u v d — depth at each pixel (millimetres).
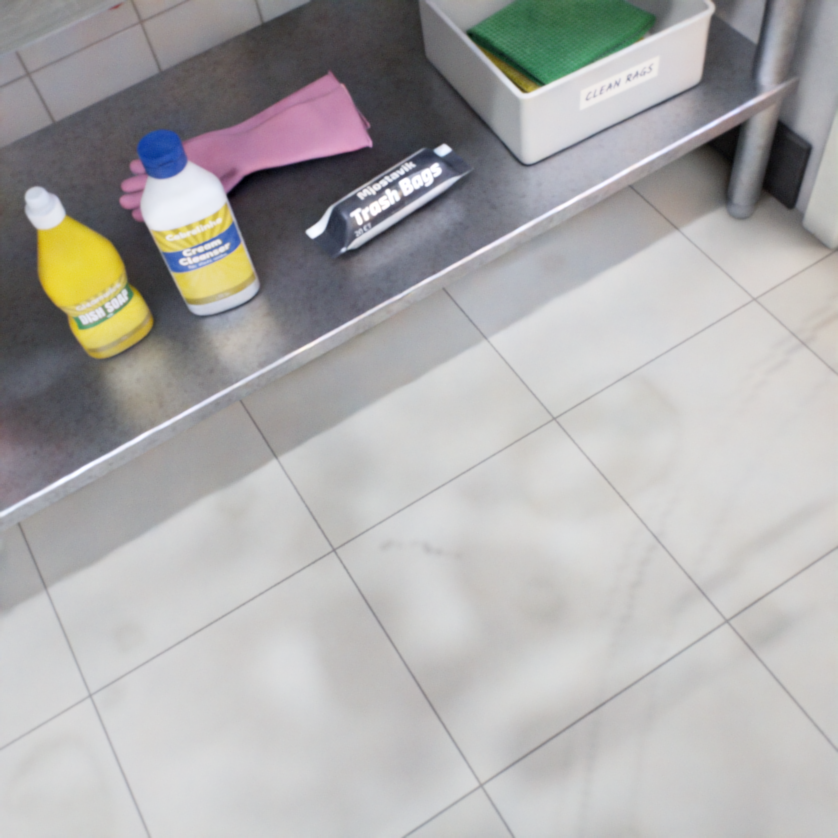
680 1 1119
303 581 1127
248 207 1140
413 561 1123
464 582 1102
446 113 1183
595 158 1113
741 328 1236
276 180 1158
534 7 1179
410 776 998
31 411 1021
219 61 1289
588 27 1148
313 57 1270
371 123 1190
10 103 1260
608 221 1357
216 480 1213
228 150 1172
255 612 1114
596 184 1092
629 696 1013
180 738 1048
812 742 968
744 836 931
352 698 1048
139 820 1008
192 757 1035
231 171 1152
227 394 1007
